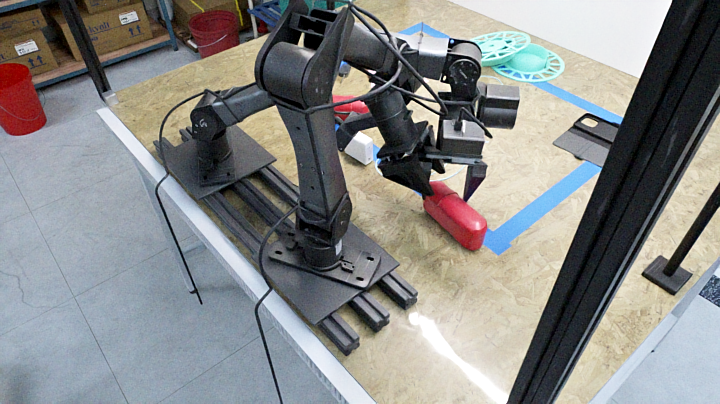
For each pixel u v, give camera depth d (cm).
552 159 114.3
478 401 75.8
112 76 311.4
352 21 63.3
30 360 177.9
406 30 159.7
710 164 111.8
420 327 84.9
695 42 21.4
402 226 101.1
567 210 103.1
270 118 128.2
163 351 179.0
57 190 239.6
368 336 83.9
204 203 107.0
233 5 330.8
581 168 111.9
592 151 115.4
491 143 118.9
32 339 183.7
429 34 157.5
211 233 101.4
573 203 104.4
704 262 93.1
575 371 78.8
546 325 36.6
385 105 87.0
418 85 93.2
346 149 115.8
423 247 97.1
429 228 100.5
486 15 165.2
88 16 295.0
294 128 68.3
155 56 327.7
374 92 64.2
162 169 115.6
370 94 64.0
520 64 139.1
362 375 79.1
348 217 84.0
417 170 89.5
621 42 136.1
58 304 194.1
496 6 160.7
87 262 208.3
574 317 34.0
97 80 130.9
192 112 100.8
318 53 59.5
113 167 250.4
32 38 282.9
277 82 61.2
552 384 39.5
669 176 24.4
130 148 121.3
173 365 175.1
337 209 80.2
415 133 90.8
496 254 95.5
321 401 164.9
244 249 97.8
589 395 76.1
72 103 291.3
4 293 198.4
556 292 34.1
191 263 206.6
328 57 61.3
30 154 259.2
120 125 128.0
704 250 95.0
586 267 31.9
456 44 86.4
